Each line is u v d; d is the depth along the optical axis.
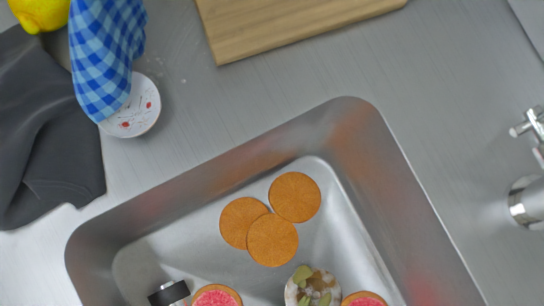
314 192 0.807
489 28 0.588
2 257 0.564
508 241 0.566
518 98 0.581
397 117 0.578
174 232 0.815
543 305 0.560
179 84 0.581
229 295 0.794
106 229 0.651
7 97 0.544
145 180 0.572
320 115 0.627
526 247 0.566
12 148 0.542
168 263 0.810
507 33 0.587
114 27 0.467
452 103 0.580
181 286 0.759
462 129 0.577
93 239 0.653
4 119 0.562
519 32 0.588
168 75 0.582
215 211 0.818
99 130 0.577
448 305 0.658
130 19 0.490
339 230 0.816
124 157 0.574
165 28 0.587
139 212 0.650
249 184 0.820
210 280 0.808
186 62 0.584
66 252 0.573
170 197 0.654
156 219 0.742
